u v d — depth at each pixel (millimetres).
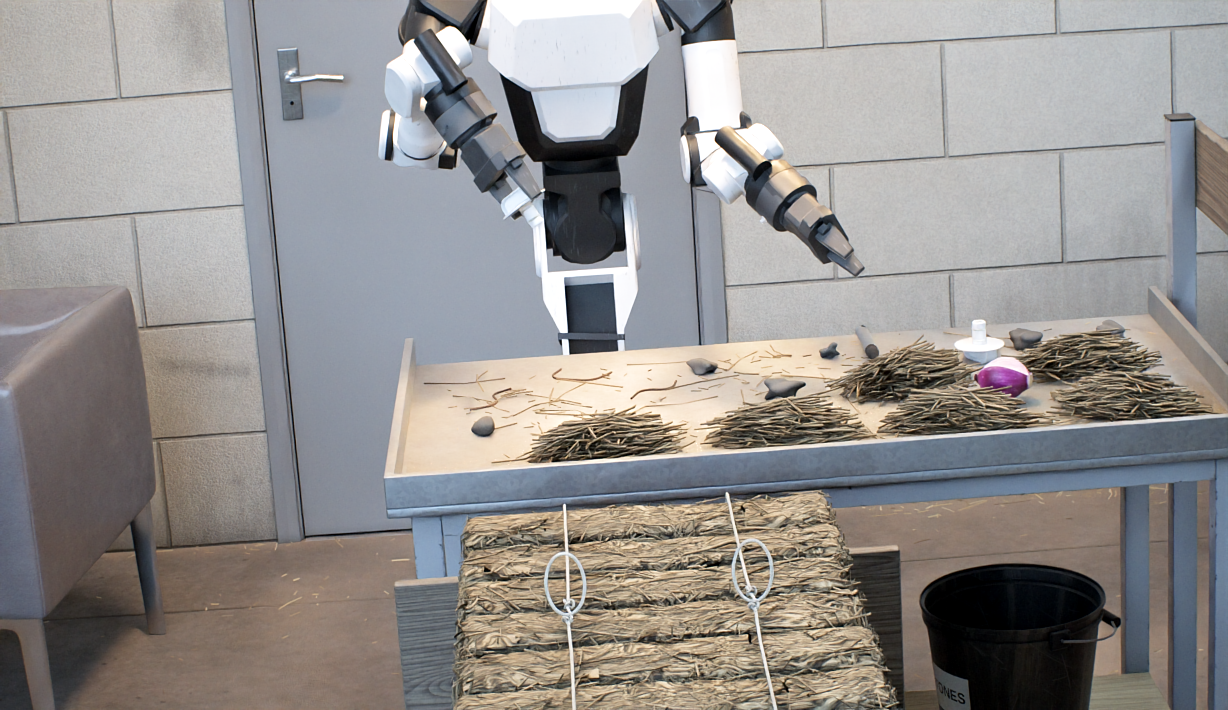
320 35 5655
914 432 3764
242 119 5682
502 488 3601
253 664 5263
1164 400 3751
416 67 3987
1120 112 5750
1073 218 5811
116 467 5104
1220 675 3741
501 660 2864
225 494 5920
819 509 3263
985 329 4080
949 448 3606
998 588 4196
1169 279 4235
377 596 5585
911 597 5383
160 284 5787
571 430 3746
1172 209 4185
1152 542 5588
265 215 5743
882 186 5779
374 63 5675
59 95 5669
